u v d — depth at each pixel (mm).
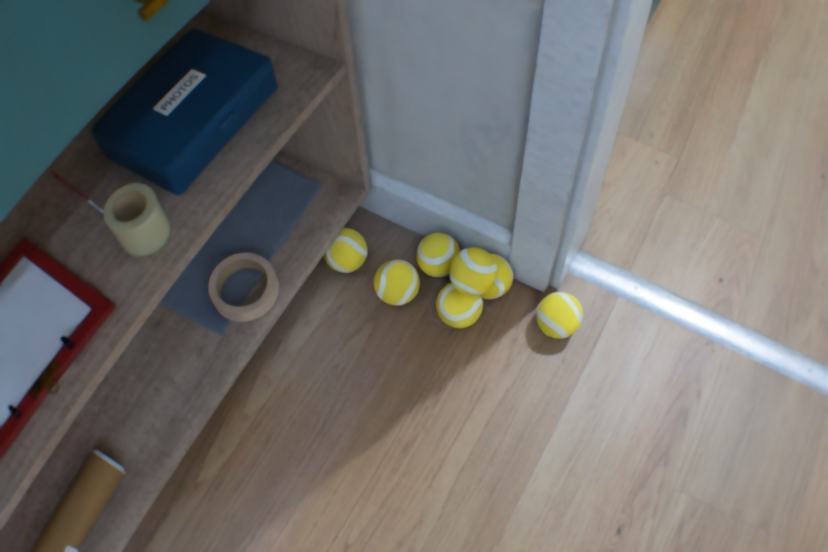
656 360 1050
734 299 1100
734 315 1086
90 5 446
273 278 991
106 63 487
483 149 925
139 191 711
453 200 1058
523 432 997
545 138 823
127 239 701
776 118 1296
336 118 979
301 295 1104
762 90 1332
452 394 1026
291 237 1055
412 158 1024
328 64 868
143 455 887
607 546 915
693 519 929
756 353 1050
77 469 873
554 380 1036
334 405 1017
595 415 1008
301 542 918
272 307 998
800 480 951
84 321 679
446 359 1053
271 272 996
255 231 1058
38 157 464
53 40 430
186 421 912
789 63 1376
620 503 944
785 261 1135
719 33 1414
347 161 1056
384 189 1103
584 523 931
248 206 1080
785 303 1096
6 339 672
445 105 892
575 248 1085
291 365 1047
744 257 1139
